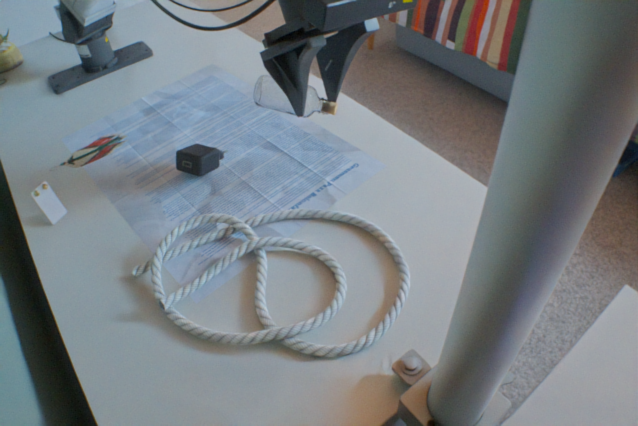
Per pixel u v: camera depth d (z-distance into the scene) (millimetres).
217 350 435
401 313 455
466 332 249
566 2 120
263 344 438
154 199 583
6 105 777
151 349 437
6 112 760
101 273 504
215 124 691
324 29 389
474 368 265
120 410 395
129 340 444
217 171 615
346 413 389
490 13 1379
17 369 422
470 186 575
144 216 563
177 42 900
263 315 448
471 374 271
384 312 457
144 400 401
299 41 443
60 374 555
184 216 560
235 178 604
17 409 369
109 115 727
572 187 156
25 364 451
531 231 177
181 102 740
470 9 1420
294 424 384
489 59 1426
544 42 133
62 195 598
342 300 459
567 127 141
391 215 547
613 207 1305
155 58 857
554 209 166
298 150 638
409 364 387
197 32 927
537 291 203
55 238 544
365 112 694
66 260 519
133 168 629
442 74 1849
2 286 522
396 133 656
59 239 543
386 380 408
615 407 375
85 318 463
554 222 170
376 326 438
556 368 405
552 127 145
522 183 166
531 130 152
